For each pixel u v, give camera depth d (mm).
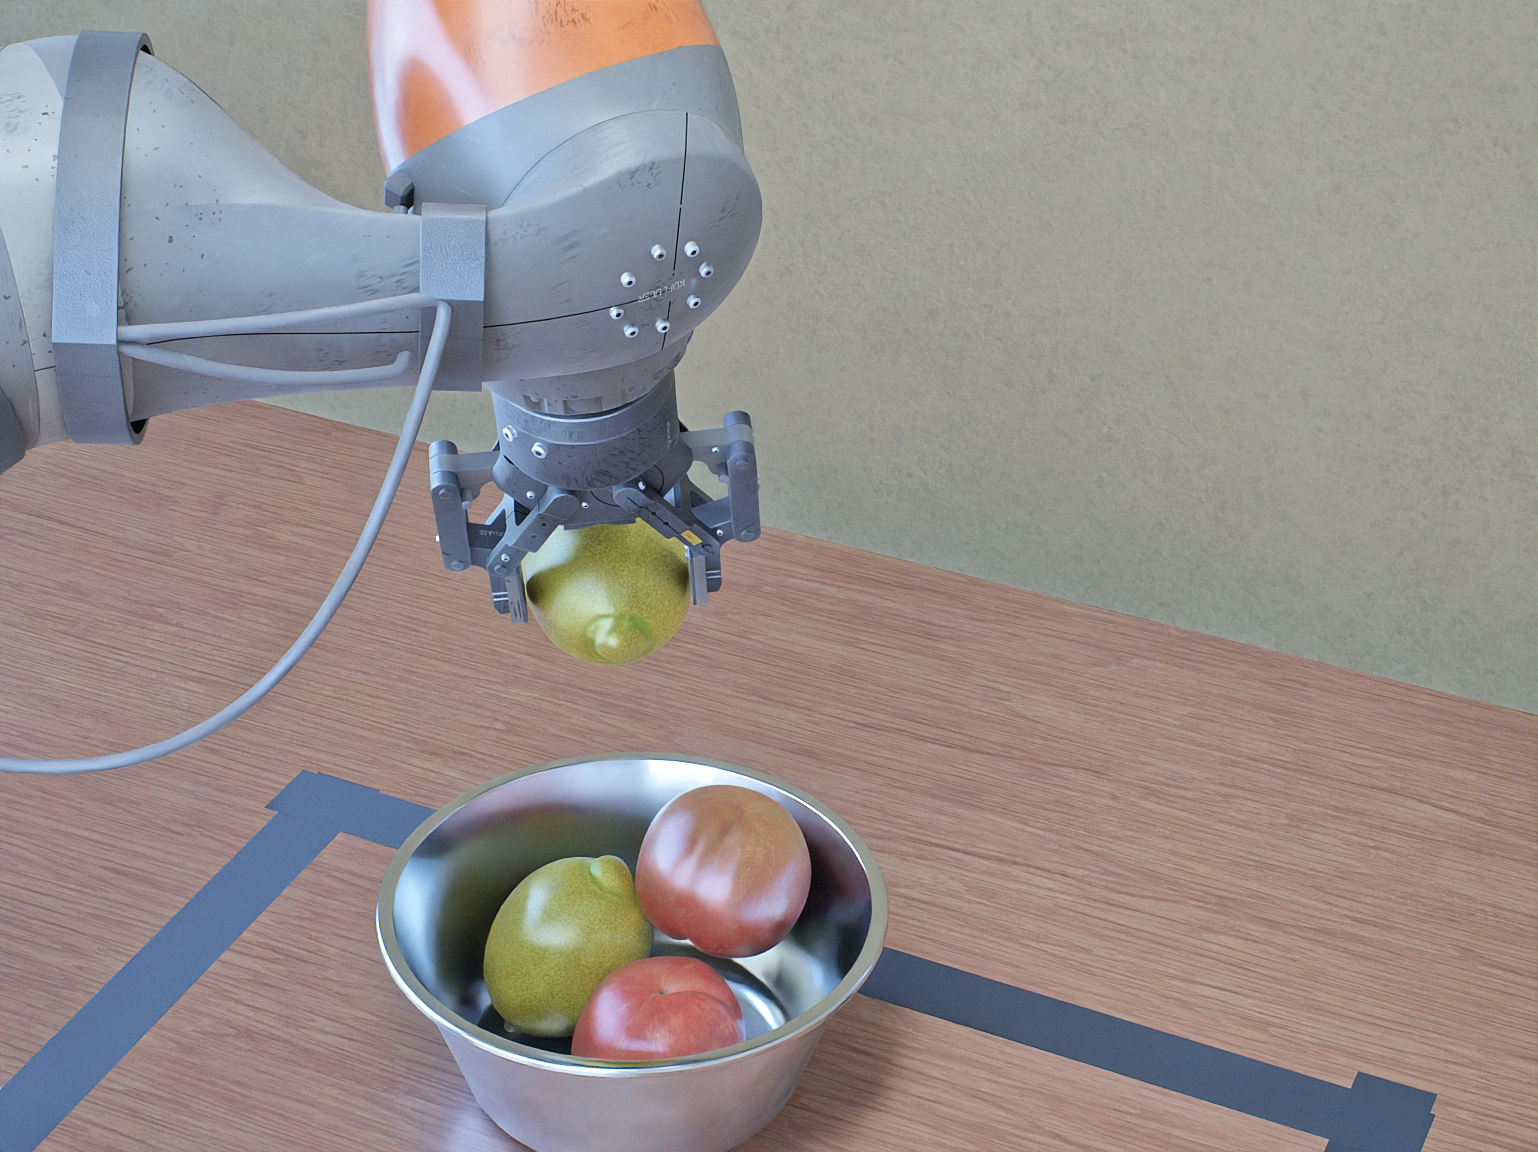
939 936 1549
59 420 1018
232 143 1009
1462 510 1754
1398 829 1633
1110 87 1713
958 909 1568
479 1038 1321
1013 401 1843
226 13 1942
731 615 1804
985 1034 1485
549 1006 1434
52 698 1719
